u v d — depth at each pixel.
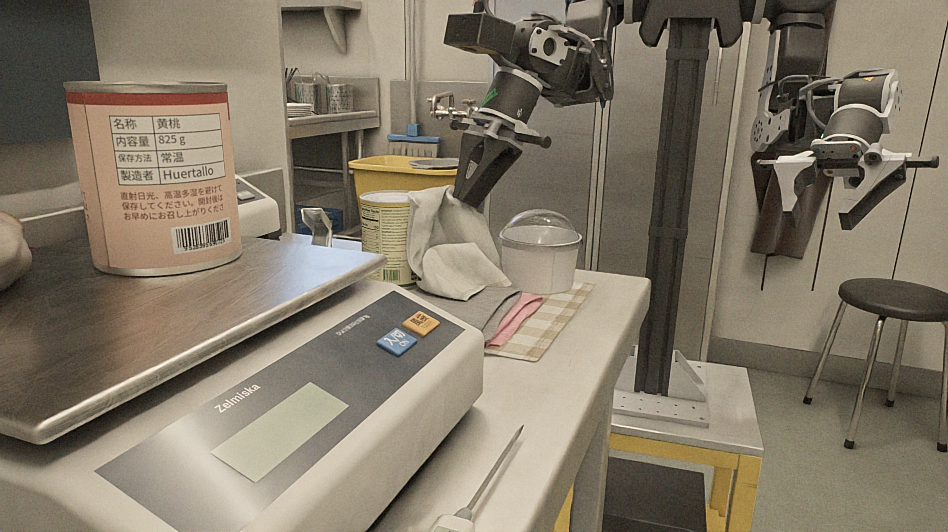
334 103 2.605
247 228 0.682
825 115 0.828
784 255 2.180
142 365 0.302
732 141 1.800
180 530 0.253
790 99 0.982
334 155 2.879
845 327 2.284
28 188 0.662
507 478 0.408
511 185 2.076
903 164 0.666
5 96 0.596
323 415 0.338
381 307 0.456
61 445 0.277
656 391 1.192
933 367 2.214
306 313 0.431
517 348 0.596
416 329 0.442
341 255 0.485
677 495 1.288
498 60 0.733
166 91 0.402
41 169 0.672
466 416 0.480
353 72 2.736
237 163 0.934
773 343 2.390
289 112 2.335
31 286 0.406
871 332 2.257
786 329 2.360
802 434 1.995
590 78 0.854
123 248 0.422
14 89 0.602
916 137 2.058
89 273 0.433
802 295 2.309
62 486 0.254
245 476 0.287
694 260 1.925
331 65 2.766
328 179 2.924
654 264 1.138
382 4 2.607
